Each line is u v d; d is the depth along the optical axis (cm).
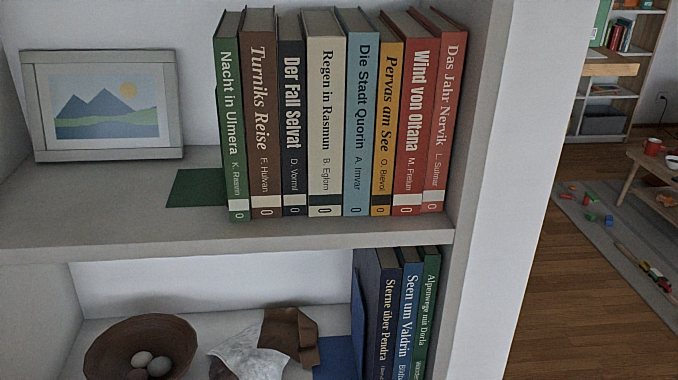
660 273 284.9
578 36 77.8
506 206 91.9
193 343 81.9
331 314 96.0
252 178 58.8
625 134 453.5
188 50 72.3
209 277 92.1
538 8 75.0
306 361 85.0
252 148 56.9
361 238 59.9
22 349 71.3
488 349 109.9
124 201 64.3
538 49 78.1
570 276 291.5
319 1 71.0
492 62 50.9
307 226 60.4
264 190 59.7
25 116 74.2
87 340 89.0
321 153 58.1
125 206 63.3
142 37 70.7
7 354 67.5
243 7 70.3
